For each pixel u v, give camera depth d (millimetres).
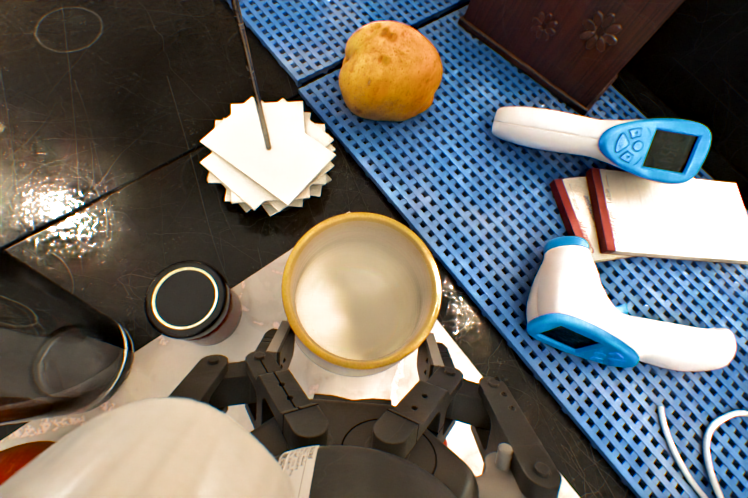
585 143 298
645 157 286
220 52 354
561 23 325
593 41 316
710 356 264
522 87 372
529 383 283
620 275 313
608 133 285
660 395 283
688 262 325
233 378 164
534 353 284
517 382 282
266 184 278
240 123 294
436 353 192
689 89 379
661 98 403
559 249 279
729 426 281
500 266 303
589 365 284
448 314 293
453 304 297
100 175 299
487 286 305
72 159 300
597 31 311
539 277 278
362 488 80
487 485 125
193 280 225
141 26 354
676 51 370
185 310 218
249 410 167
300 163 287
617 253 306
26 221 279
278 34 362
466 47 382
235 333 268
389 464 89
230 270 285
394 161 335
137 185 299
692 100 382
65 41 338
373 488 81
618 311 259
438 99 358
